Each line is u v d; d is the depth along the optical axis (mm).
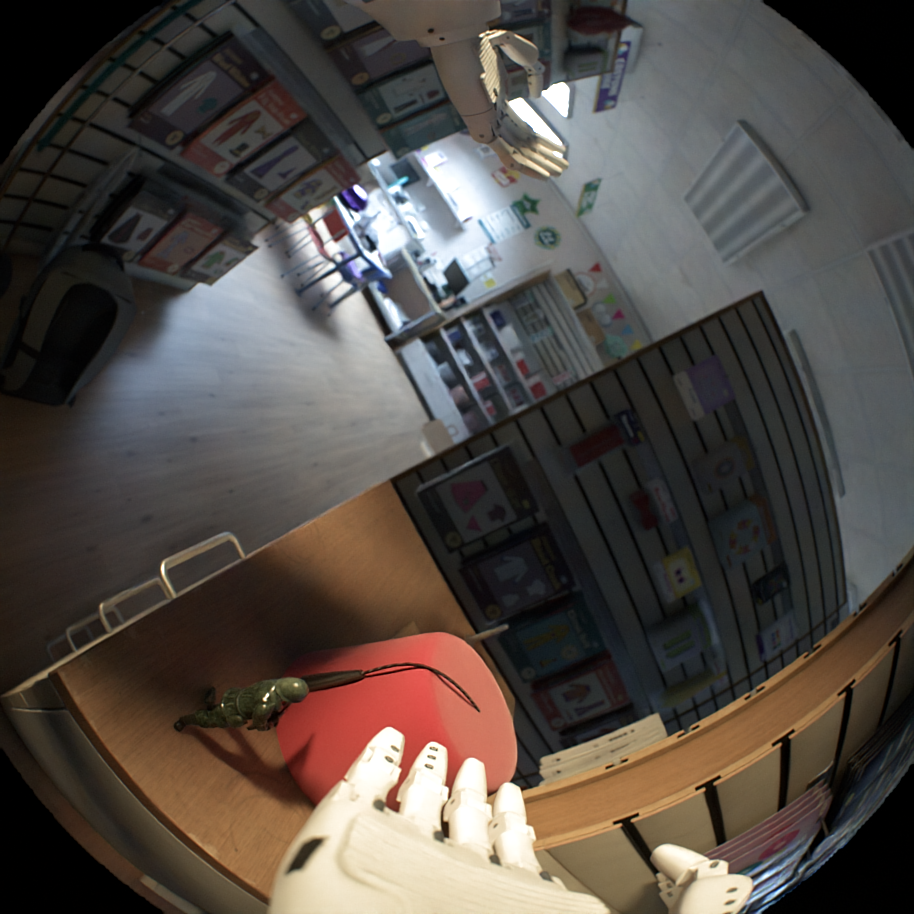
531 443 1675
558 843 359
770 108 1155
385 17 177
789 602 1587
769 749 319
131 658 171
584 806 420
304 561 392
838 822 232
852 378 1831
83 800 177
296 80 940
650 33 1431
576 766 527
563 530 1692
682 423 1592
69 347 736
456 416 5536
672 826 338
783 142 1281
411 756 221
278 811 192
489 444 1695
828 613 1560
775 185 1558
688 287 3662
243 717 174
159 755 146
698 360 1557
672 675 1698
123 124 629
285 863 52
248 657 263
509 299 5697
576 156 4135
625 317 5546
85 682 130
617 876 358
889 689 284
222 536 476
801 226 1631
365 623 433
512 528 1718
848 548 2441
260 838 161
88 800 166
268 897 121
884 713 282
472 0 159
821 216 1397
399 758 140
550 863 363
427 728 227
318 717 244
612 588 1693
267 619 304
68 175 616
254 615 293
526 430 1673
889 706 280
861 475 2046
